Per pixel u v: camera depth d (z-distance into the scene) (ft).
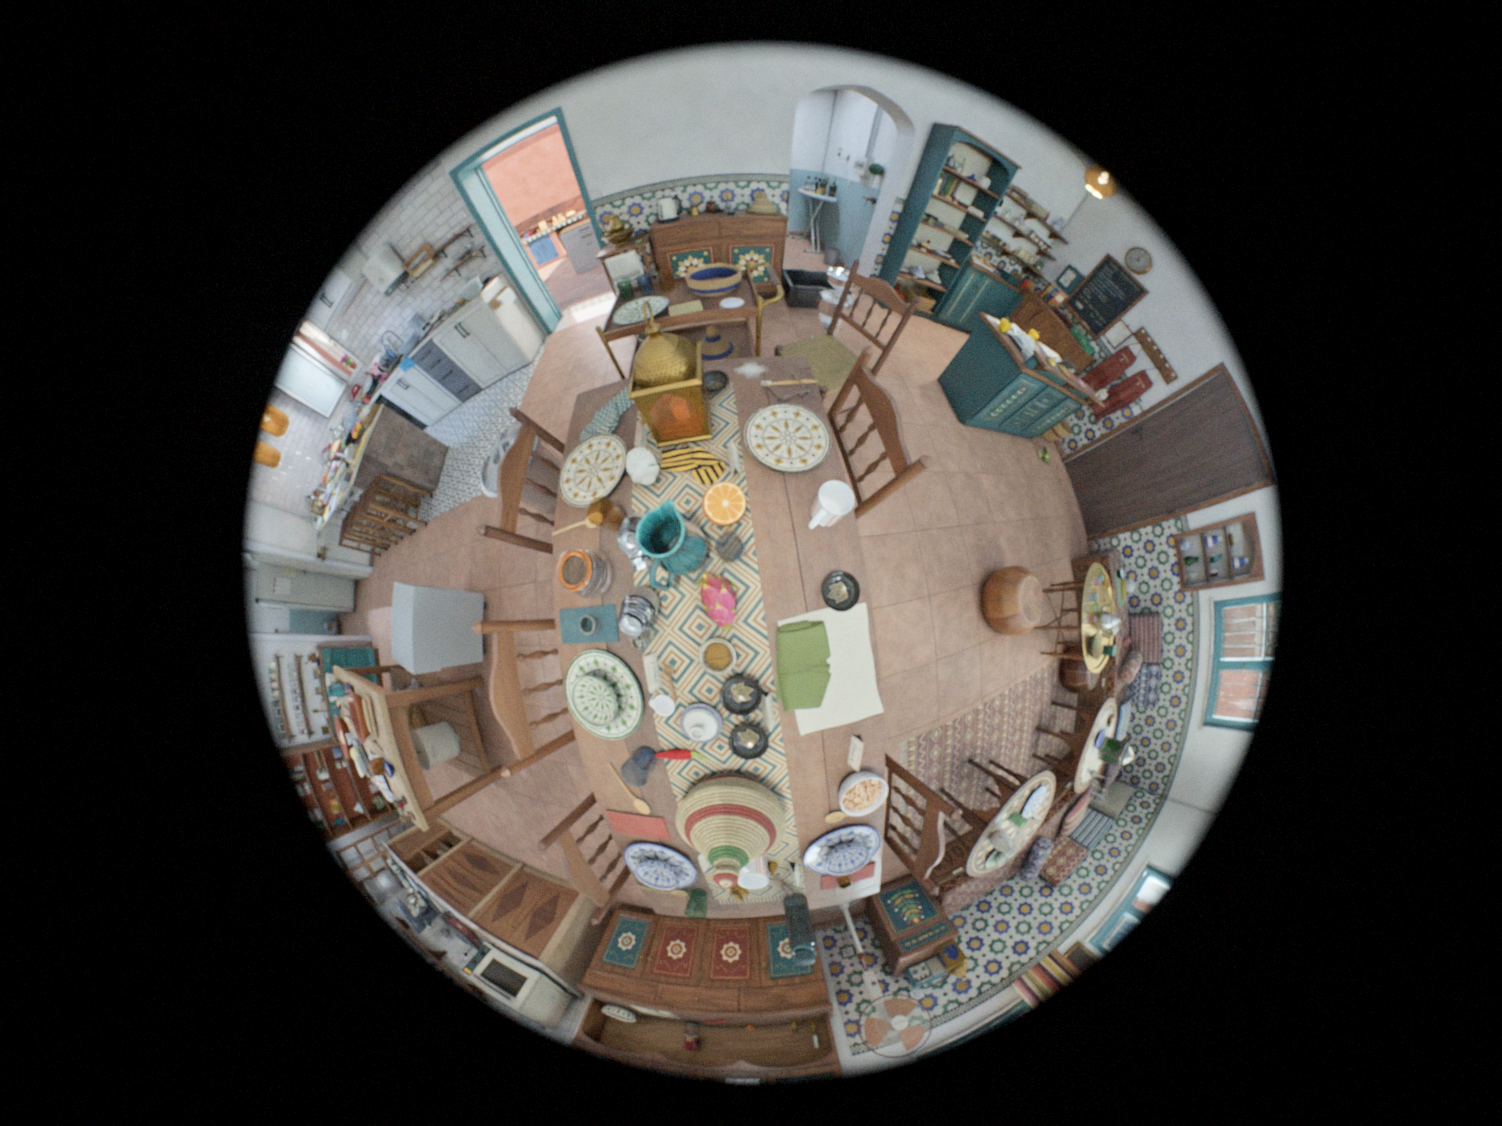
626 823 1.558
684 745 1.770
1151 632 2.348
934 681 4.254
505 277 2.725
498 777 3.074
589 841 3.257
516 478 1.772
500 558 4.281
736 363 2.390
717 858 1.018
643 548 1.358
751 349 3.392
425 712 2.793
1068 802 2.324
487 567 4.226
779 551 2.064
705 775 1.729
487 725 3.573
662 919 2.529
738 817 1.274
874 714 1.872
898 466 1.926
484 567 4.221
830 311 4.172
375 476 2.329
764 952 1.787
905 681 4.246
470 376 4.336
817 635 1.897
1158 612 2.240
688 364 1.415
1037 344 3.272
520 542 1.839
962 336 6.309
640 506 2.075
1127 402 2.249
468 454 4.700
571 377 5.152
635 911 2.640
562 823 1.316
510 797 3.234
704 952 1.728
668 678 1.825
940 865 2.882
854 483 2.666
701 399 1.674
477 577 4.169
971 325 5.868
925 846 1.344
